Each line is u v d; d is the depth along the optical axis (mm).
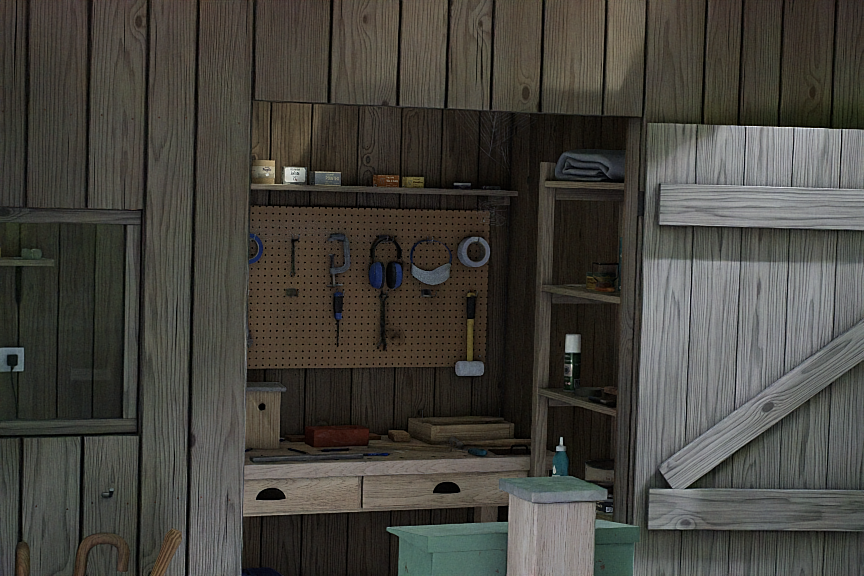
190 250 4009
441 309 6904
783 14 4520
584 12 4315
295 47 4064
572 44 4309
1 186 3852
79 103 3899
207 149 4007
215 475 4064
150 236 3975
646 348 4387
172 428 4022
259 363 6659
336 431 6530
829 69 4570
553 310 6625
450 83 4205
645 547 4419
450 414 6975
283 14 4049
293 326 6697
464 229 6916
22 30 3846
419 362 6887
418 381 6917
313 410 6772
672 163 4365
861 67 4605
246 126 4036
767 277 4408
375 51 4133
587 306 6366
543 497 2338
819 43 4555
